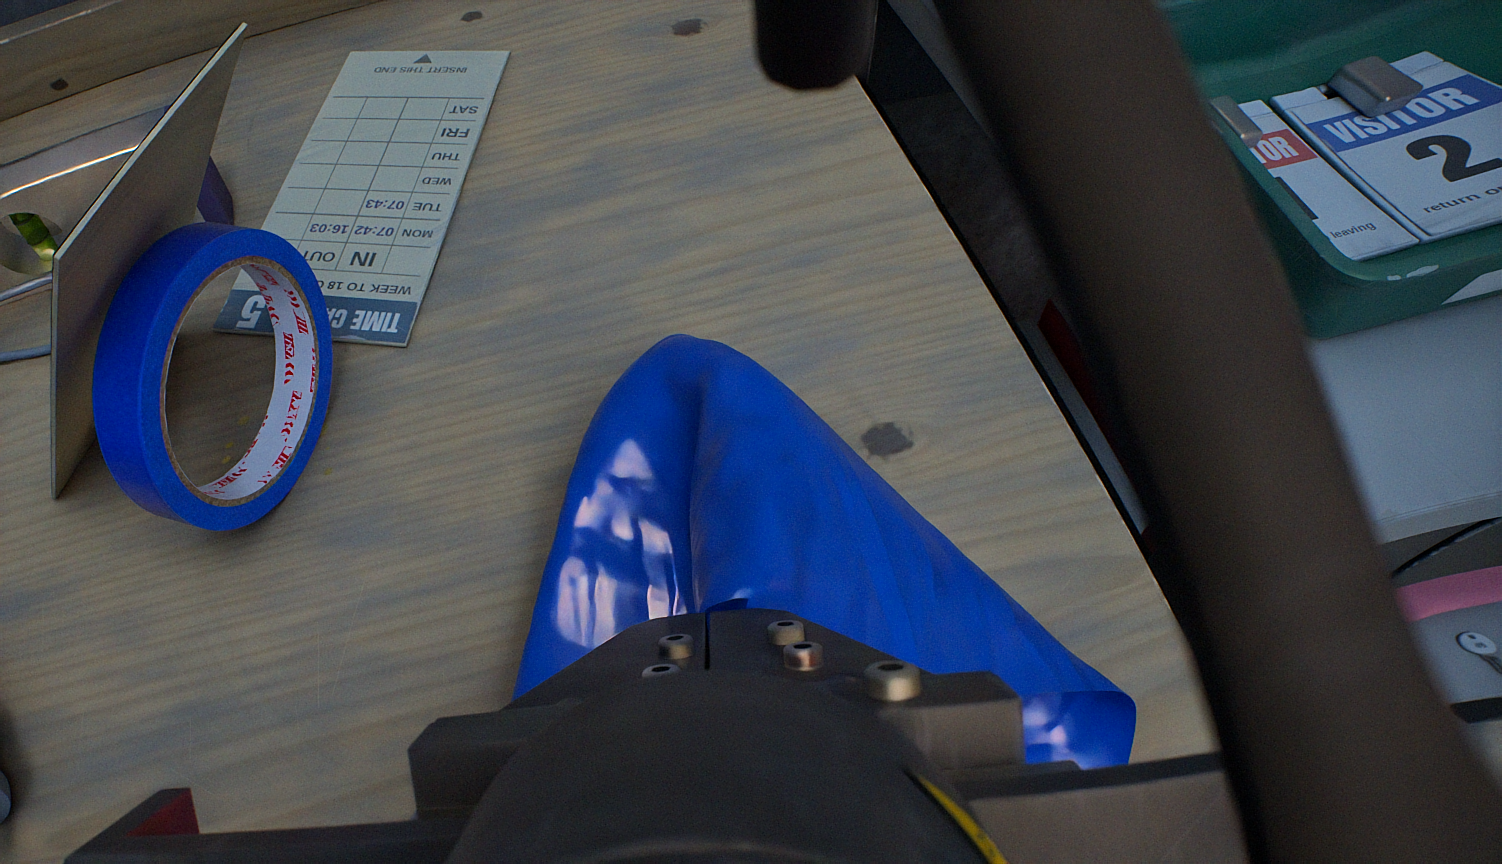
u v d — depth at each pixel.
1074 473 0.310
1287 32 0.360
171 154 0.238
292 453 0.337
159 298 0.259
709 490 0.221
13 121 0.488
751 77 0.427
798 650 0.142
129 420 0.262
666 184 0.398
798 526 0.209
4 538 0.346
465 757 0.108
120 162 0.369
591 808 0.065
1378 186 0.324
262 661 0.309
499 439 0.343
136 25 0.467
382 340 0.369
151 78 0.486
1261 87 0.362
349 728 0.294
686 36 0.448
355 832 0.103
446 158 0.418
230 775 0.291
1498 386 0.286
